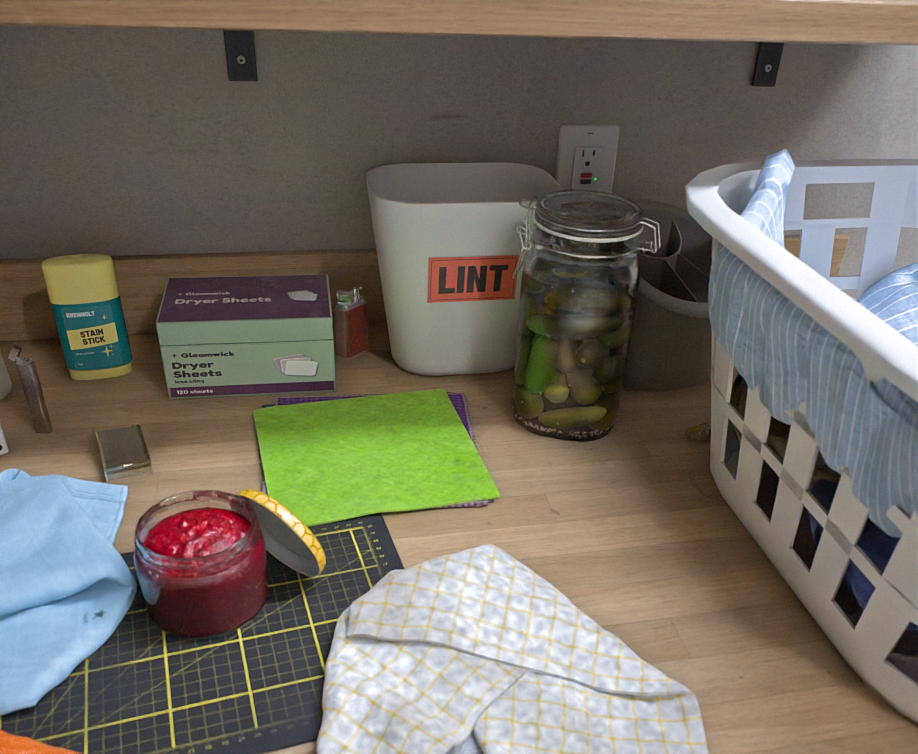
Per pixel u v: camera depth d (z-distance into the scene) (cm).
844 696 61.6
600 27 59.4
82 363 90.0
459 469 80.6
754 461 71.0
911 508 51.9
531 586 65.2
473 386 94.6
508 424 88.6
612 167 102.3
